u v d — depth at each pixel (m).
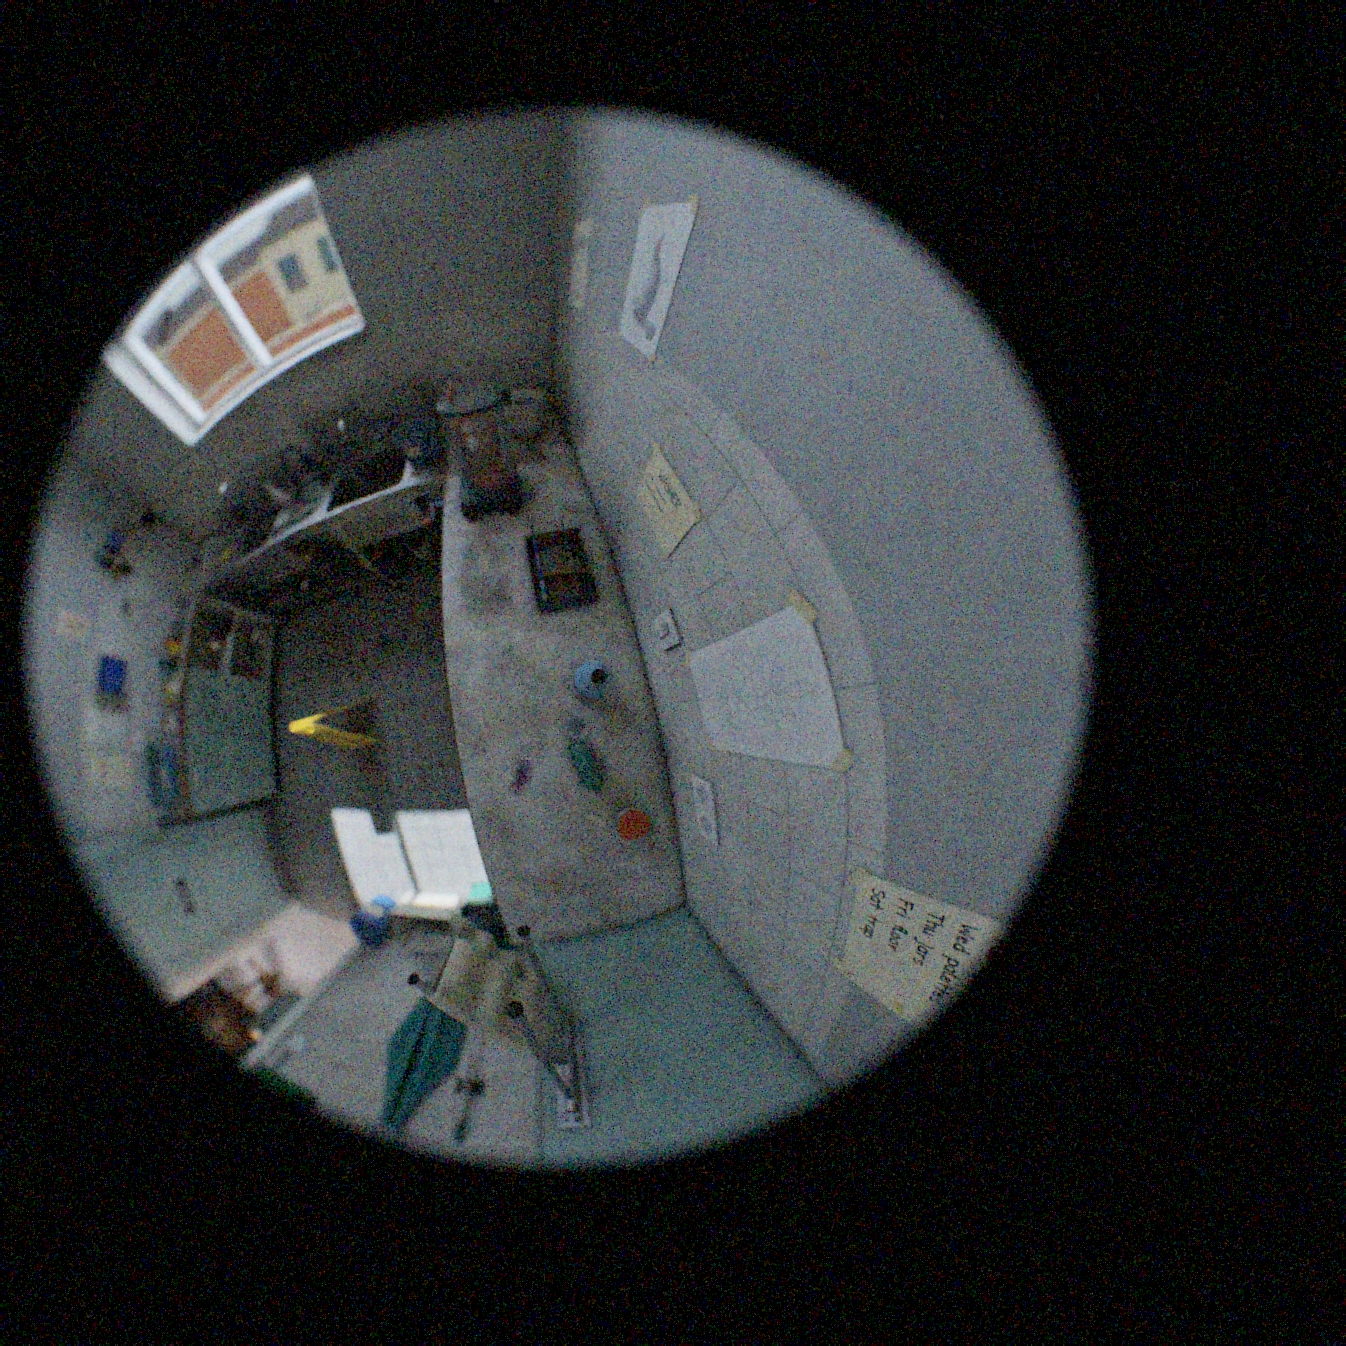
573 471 0.958
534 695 0.708
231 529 0.900
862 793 0.130
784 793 0.244
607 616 0.780
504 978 0.240
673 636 0.526
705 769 0.460
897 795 0.091
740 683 0.341
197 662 0.858
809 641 0.210
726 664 0.372
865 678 0.143
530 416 0.906
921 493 0.062
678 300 0.173
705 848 0.446
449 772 1.420
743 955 0.224
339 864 1.121
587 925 0.503
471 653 0.734
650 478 0.474
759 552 0.264
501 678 0.717
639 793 0.637
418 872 1.190
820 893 0.138
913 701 0.092
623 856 0.580
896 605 0.107
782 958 0.139
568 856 0.579
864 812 0.122
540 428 1.018
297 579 1.452
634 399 0.419
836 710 0.176
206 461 0.480
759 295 0.083
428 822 1.311
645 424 0.421
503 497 0.817
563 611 0.779
